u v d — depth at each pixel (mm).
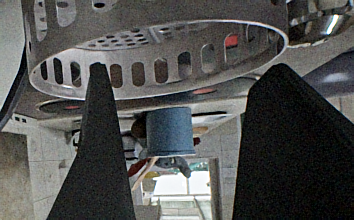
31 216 836
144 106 726
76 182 52
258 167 86
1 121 187
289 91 73
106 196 51
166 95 576
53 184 1025
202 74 141
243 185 92
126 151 1424
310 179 70
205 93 585
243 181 92
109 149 56
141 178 861
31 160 872
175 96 592
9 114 187
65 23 121
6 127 749
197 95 595
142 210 1765
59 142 1114
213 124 1265
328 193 66
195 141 1858
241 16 72
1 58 158
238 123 2254
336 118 66
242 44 122
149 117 773
